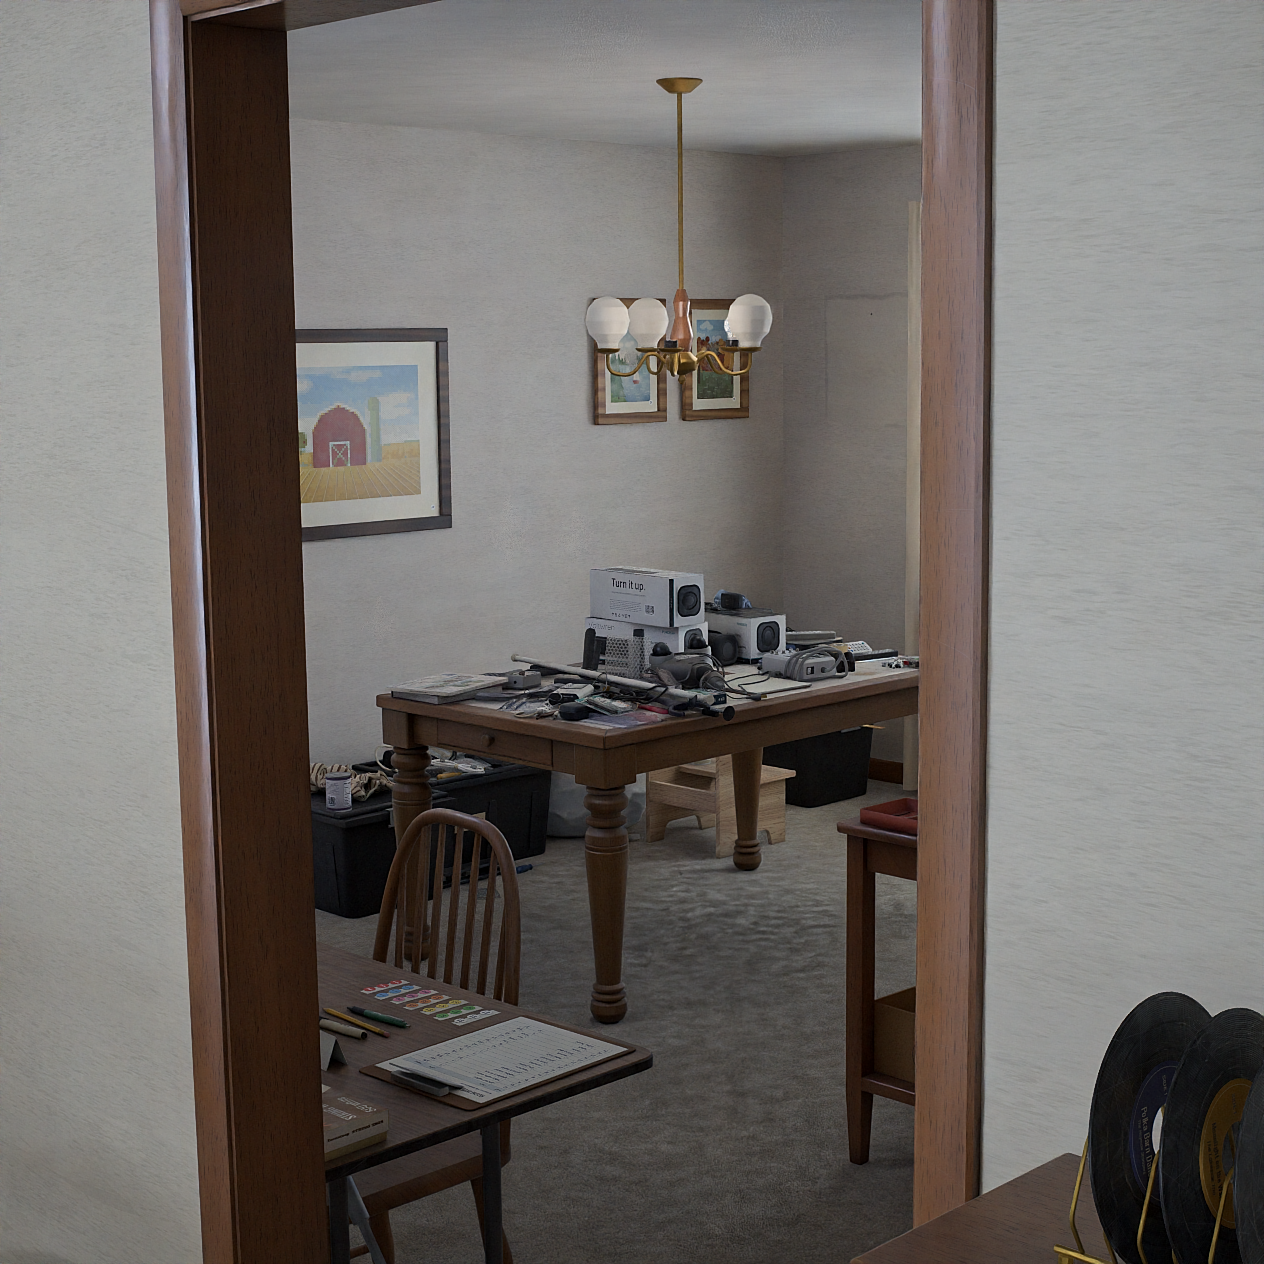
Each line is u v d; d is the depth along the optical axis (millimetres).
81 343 2375
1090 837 1475
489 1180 2915
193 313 2197
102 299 2333
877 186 7900
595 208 7534
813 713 5749
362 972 3288
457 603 7244
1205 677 1396
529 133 7181
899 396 7935
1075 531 1457
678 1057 5053
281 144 2248
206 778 2268
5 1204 2753
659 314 5983
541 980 5682
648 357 6042
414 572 7097
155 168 2206
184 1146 2405
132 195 2267
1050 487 1468
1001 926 1539
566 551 7588
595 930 5275
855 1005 4324
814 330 8197
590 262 7541
